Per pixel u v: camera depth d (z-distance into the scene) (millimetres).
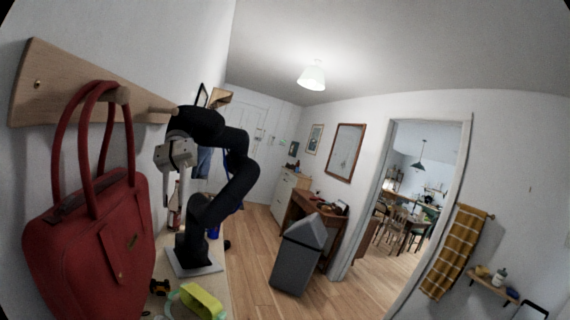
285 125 4190
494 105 804
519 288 348
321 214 2077
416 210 5734
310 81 1742
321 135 3202
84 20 81
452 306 766
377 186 1966
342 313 1525
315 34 1267
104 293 98
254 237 2743
